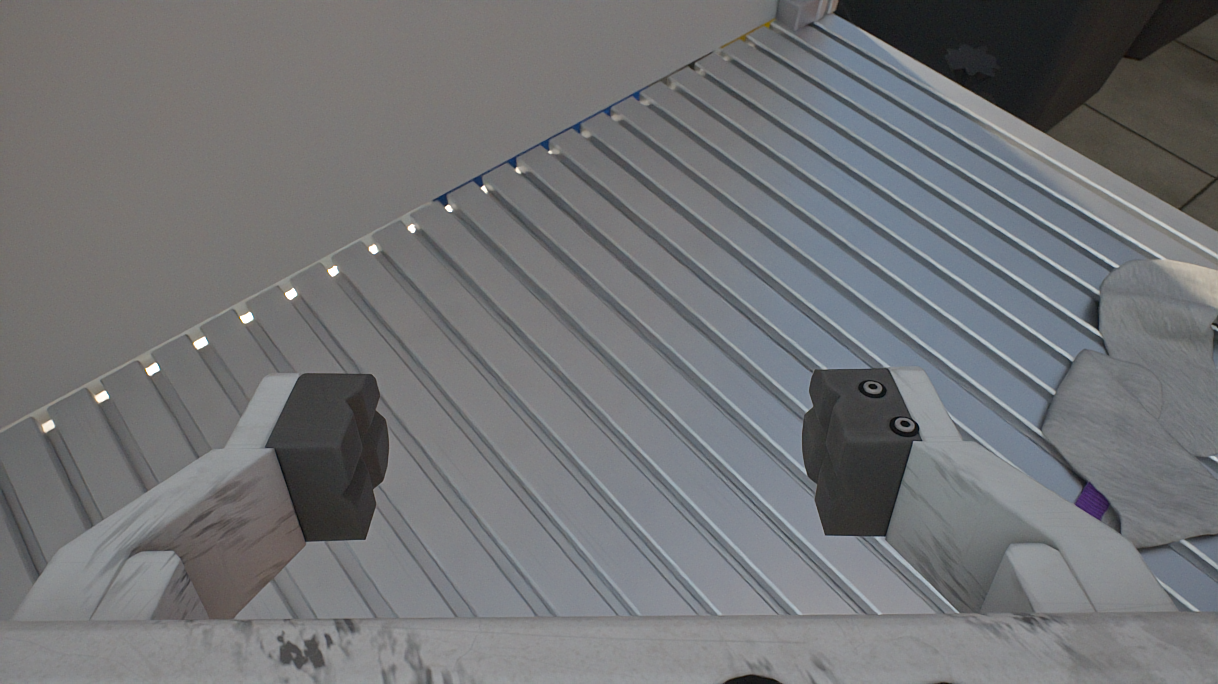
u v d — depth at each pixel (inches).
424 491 19.46
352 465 4.13
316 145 21.17
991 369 21.75
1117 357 21.91
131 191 18.61
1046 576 3.18
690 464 19.97
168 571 3.27
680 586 18.62
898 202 25.69
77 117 16.81
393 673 2.55
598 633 2.70
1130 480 19.47
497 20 22.51
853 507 4.19
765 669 2.55
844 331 22.48
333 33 19.45
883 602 17.98
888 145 27.15
